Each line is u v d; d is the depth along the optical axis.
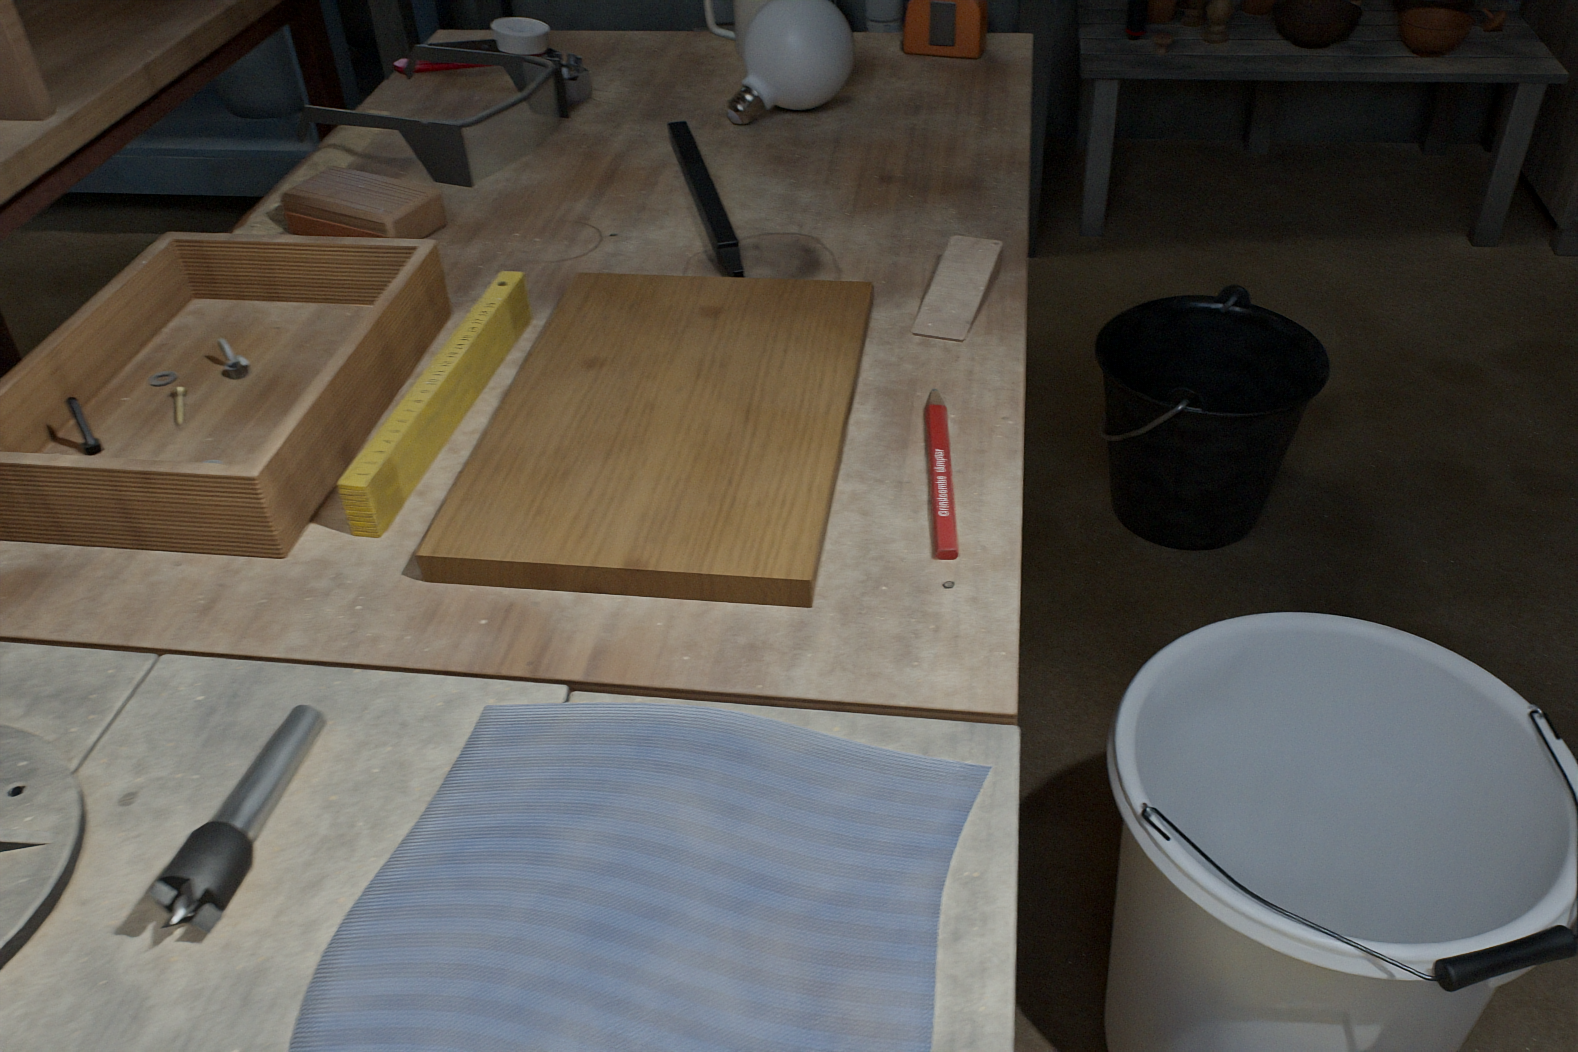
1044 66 2.395
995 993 0.434
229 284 0.907
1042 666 1.747
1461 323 2.369
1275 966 0.988
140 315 0.862
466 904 0.468
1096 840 1.526
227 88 2.808
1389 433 2.119
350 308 0.899
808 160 1.078
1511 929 0.930
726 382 0.789
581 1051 0.423
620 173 1.074
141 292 0.861
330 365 0.751
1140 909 1.108
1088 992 1.376
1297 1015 1.012
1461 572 1.855
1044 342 2.379
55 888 0.474
